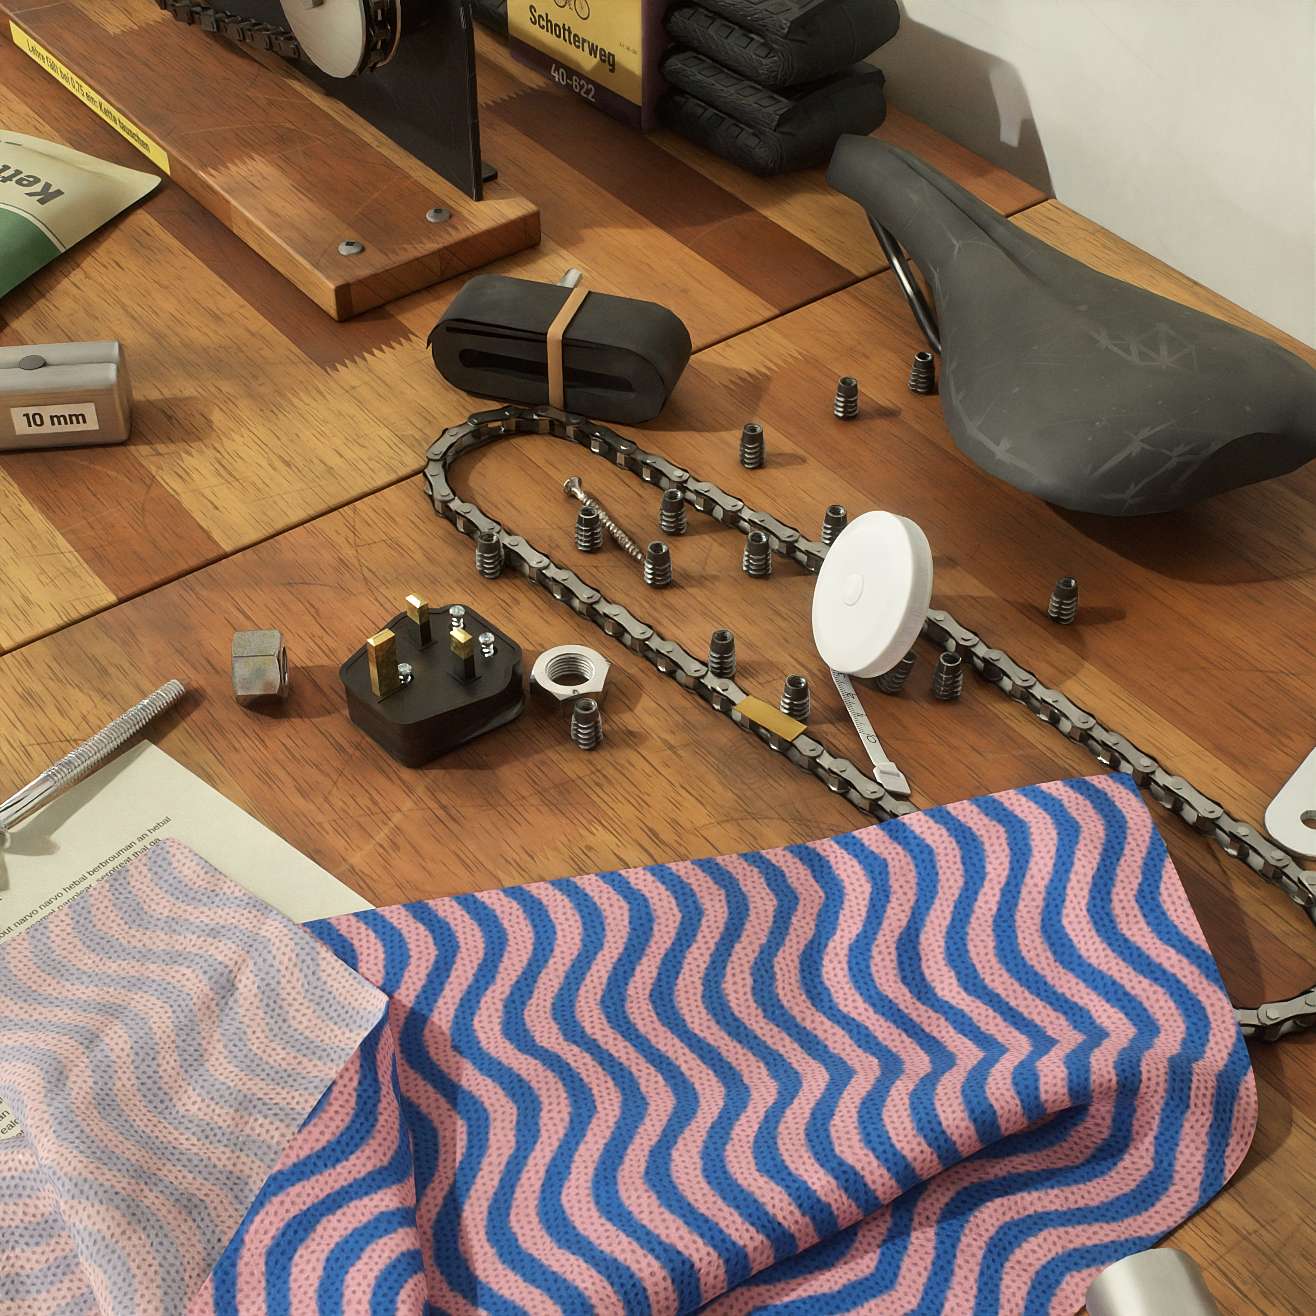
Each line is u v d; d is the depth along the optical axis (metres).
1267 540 0.761
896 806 0.653
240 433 0.806
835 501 0.777
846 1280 0.540
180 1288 0.515
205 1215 0.538
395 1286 0.513
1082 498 0.716
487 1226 0.545
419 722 0.662
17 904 0.633
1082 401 0.730
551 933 0.625
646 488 0.782
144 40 1.003
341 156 0.924
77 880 0.640
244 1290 0.513
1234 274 0.901
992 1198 0.559
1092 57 0.916
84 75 0.979
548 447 0.800
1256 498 0.778
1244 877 0.643
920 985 0.611
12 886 0.638
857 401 0.809
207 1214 0.539
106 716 0.693
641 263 0.894
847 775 0.663
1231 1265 0.546
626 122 0.978
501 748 0.683
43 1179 0.550
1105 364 0.742
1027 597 0.738
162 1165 0.546
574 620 0.728
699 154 0.961
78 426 0.791
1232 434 0.713
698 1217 0.534
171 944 0.619
